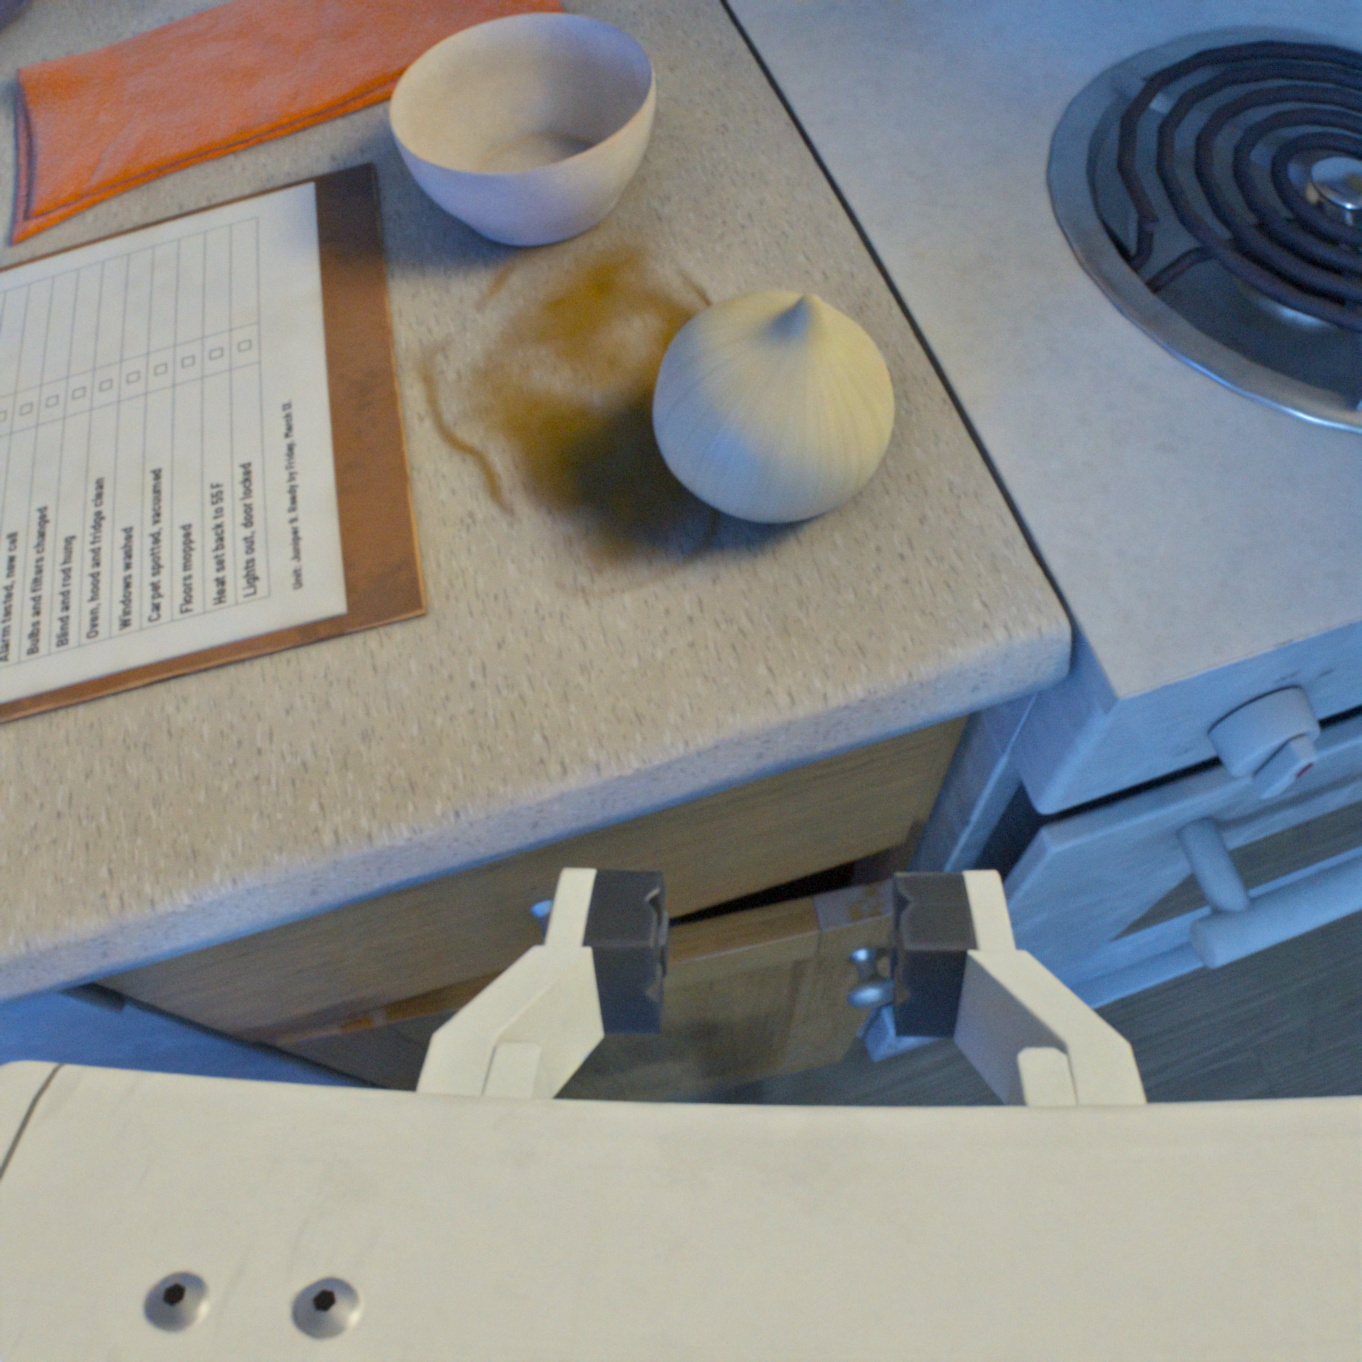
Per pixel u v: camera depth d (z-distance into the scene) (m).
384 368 0.397
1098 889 0.547
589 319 0.403
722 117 0.449
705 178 0.433
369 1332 0.095
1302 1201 0.100
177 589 0.361
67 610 0.361
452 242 0.427
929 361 0.395
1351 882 0.454
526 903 0.445
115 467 0.386
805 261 0.410
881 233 0.414
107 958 0.325
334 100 0.464
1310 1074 1.121
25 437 0.396
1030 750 0.417
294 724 0.342
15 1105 0.116
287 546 0.365
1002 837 0.530
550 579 0.358
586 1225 0.104
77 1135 0.113
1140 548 0.350
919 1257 0.099
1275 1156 0.105
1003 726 0.439
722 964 0.558
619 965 0.149
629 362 0.393
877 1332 0.094
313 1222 0.105
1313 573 0.343
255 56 0.488
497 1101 0.118
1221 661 0.332
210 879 0.321
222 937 0.334
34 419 0.399
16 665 0.353
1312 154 0.462
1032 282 0.400
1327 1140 0.106
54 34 0.522
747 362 0.310
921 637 0.339
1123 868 0.518
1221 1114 0.110
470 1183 0.108
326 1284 0.098
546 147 0.441
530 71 0.428
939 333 0.392
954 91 0.449
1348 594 0.339
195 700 0.348
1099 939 0.724
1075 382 0.379
